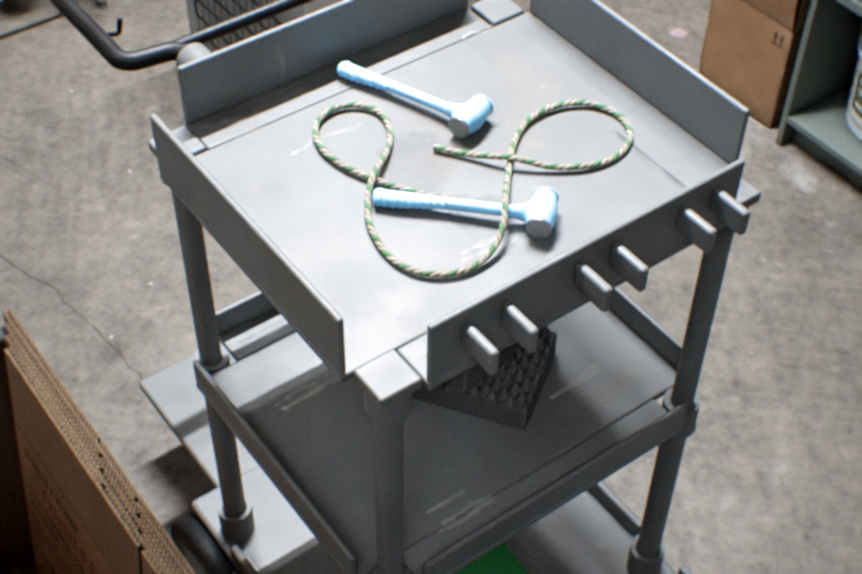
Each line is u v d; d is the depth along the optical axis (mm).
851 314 2528
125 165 2789
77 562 1776
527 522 1537
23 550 2136
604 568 1931
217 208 1320
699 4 3195
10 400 1916
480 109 1455
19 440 1810
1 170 2774
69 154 2810
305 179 1420
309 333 1256
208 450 2083
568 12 1562
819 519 2218
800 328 2503
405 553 1510
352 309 1295
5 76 2983
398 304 1300
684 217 1308
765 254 2633
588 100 1513
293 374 1684
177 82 2975
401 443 1301
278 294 1281
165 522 2201
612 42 1518
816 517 2221
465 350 1219
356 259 1341
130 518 1533
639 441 1586
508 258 1344
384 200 1377
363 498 1560
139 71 3000
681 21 3149
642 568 1894
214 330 1654
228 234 1327
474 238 1363
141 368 2421
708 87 1416
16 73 2991
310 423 1632
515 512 1503
